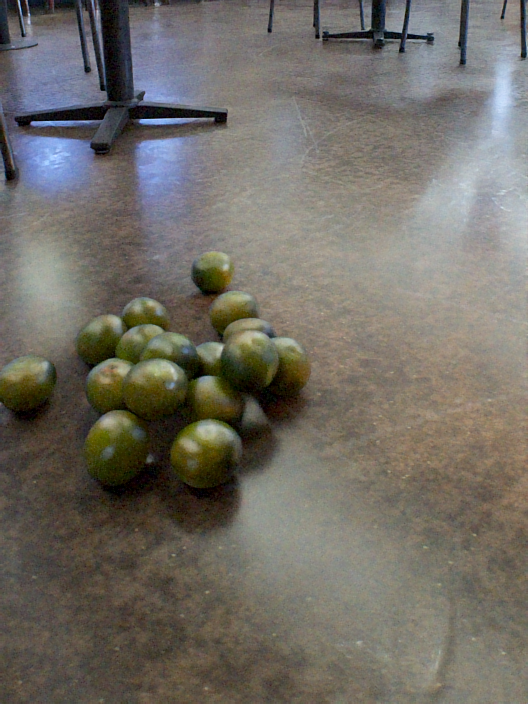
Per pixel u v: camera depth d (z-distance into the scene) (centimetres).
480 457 58.5
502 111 187.8
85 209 117.5
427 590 45.6
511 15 478.6
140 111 174.8
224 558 48.6
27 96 212.2
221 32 377.8
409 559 48.3
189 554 48.9
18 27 420.6
